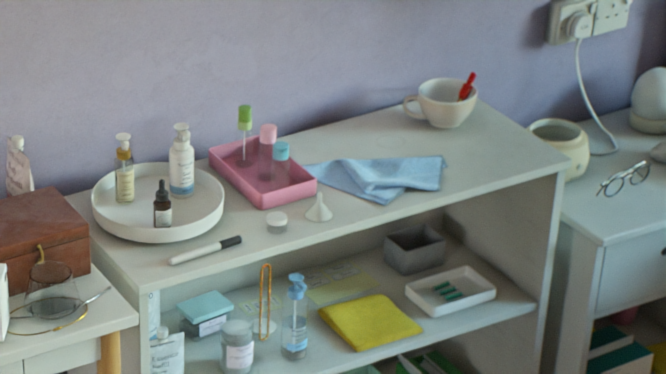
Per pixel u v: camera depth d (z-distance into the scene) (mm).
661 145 3546
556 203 3294
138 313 2992
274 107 3359
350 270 3542
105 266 3077
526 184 3354
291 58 3317
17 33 3030
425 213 3624
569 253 3440
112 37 3119
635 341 3740
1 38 3022
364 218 3099
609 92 3728
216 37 3217
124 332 3079
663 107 3608
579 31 3519
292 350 3280
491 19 3483
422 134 3347
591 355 3690
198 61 3227
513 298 3435
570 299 3478
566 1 3520
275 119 3375
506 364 3585
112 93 3180
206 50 3222
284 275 3540
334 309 3389
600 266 3386
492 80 3567
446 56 3481
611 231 3343
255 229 3085
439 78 3394
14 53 3048
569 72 3648
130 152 3105
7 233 2881
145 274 2978
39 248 2869
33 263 2885
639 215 3387
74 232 2890
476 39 3493
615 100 3748
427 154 3281
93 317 2839
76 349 2863
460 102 3308
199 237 3071
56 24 3055
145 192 3185
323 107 3411
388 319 3377
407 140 3330
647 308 3932
